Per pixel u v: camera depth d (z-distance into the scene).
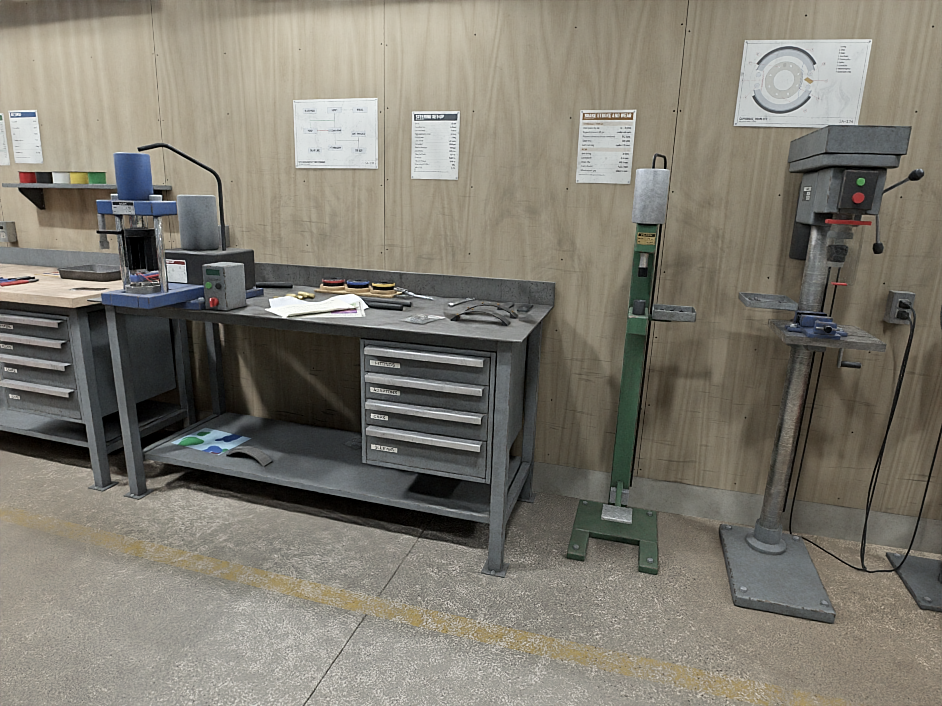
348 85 2.560
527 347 2.617
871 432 2.293
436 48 2.416
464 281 2.593
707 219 2.281
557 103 2.335
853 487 2.362
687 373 2.445
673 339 2.428
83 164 3.074
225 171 2.838
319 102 2.614
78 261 3.203
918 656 1.780
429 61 2.437
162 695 1.573
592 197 2.384
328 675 1.668
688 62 2.168
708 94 2.175
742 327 2.339
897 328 2.180
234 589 2.018
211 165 2.852
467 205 2.539
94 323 2.590
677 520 2.551
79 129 3.028
